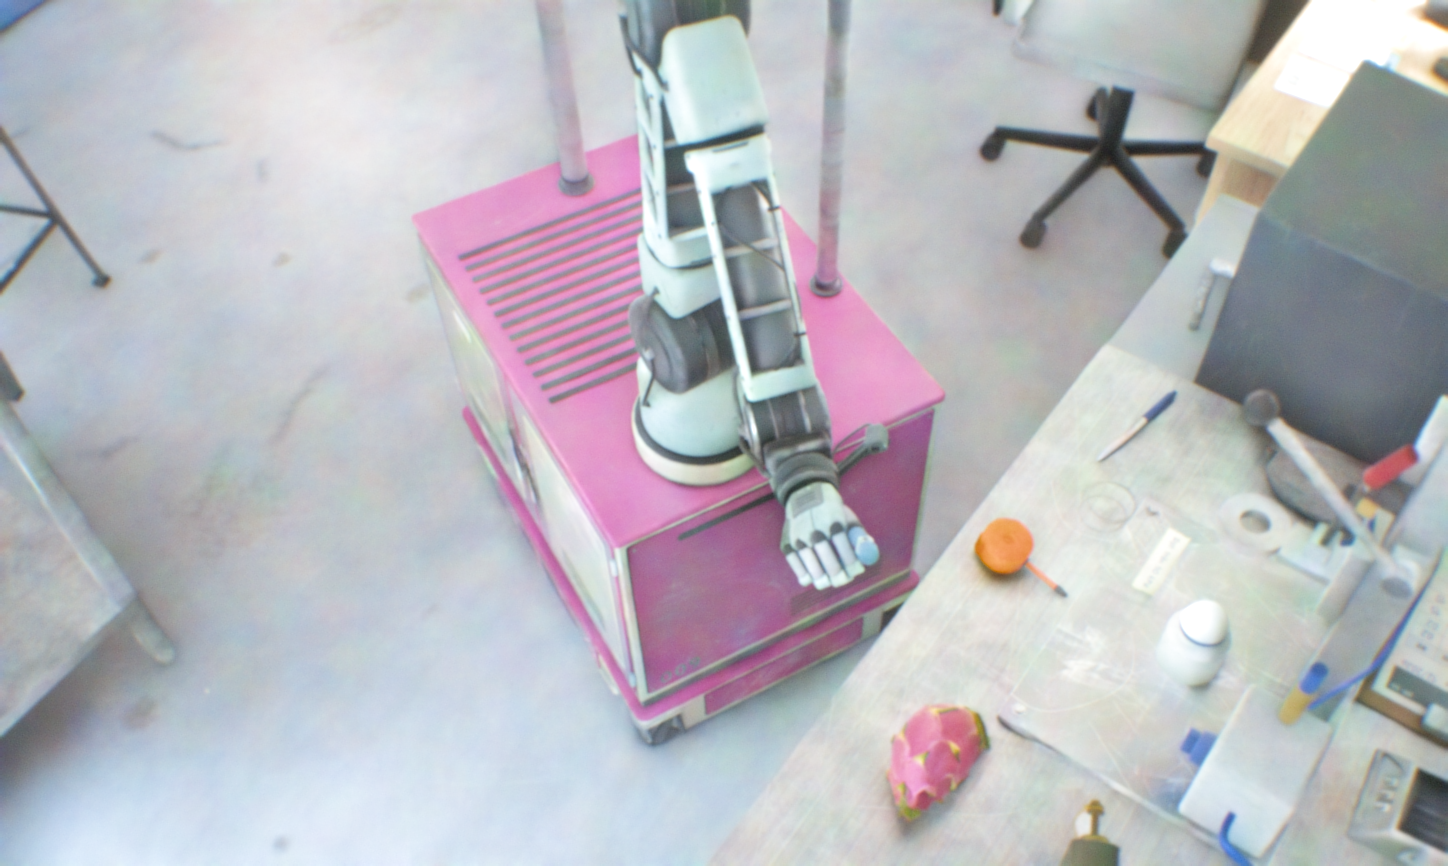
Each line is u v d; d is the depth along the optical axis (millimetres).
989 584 1354
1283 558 1083
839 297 1943
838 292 1945
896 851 1190
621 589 1797
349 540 2485
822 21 3415
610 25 3434
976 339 2738
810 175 3059
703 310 1573
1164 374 1515
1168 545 1361
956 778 1175
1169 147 2932
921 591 1352
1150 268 2845
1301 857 1174
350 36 3447
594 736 2227
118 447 2639
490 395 2095
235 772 2210
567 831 2130
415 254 2943
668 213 1454
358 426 2651
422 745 2229
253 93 3317
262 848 2130
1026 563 1352
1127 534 1371
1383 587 967
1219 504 1405
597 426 1811
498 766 2201
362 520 2512
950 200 2993
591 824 2135
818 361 1870
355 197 3063
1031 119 3154
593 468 1768
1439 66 2037
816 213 2982
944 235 2926
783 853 1192
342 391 2708
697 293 1524
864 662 1305
